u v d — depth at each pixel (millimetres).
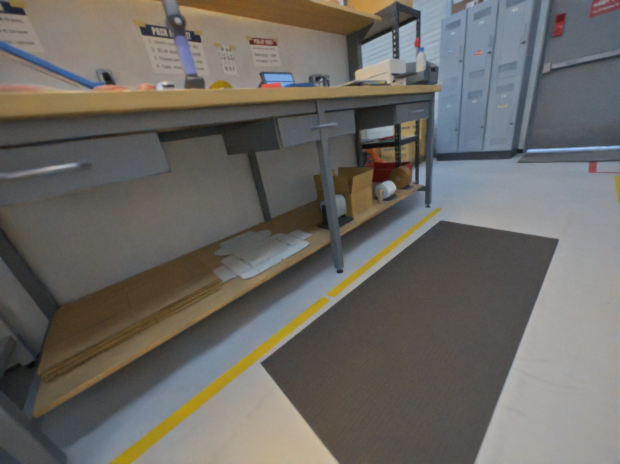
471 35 2854
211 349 946
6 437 534
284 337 942
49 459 592
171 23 619
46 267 1026
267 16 1417
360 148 2250
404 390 688
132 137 594
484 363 721
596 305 850
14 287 975
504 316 866
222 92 686
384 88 1206
